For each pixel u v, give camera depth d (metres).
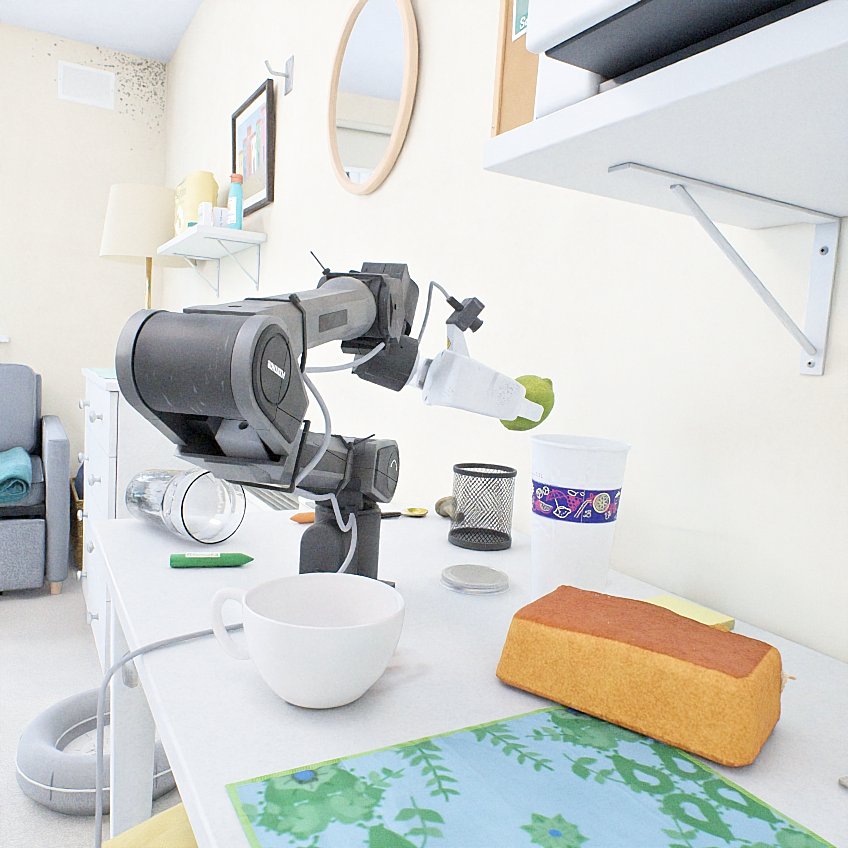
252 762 0.403
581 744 0.443
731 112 0.393
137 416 1.858
